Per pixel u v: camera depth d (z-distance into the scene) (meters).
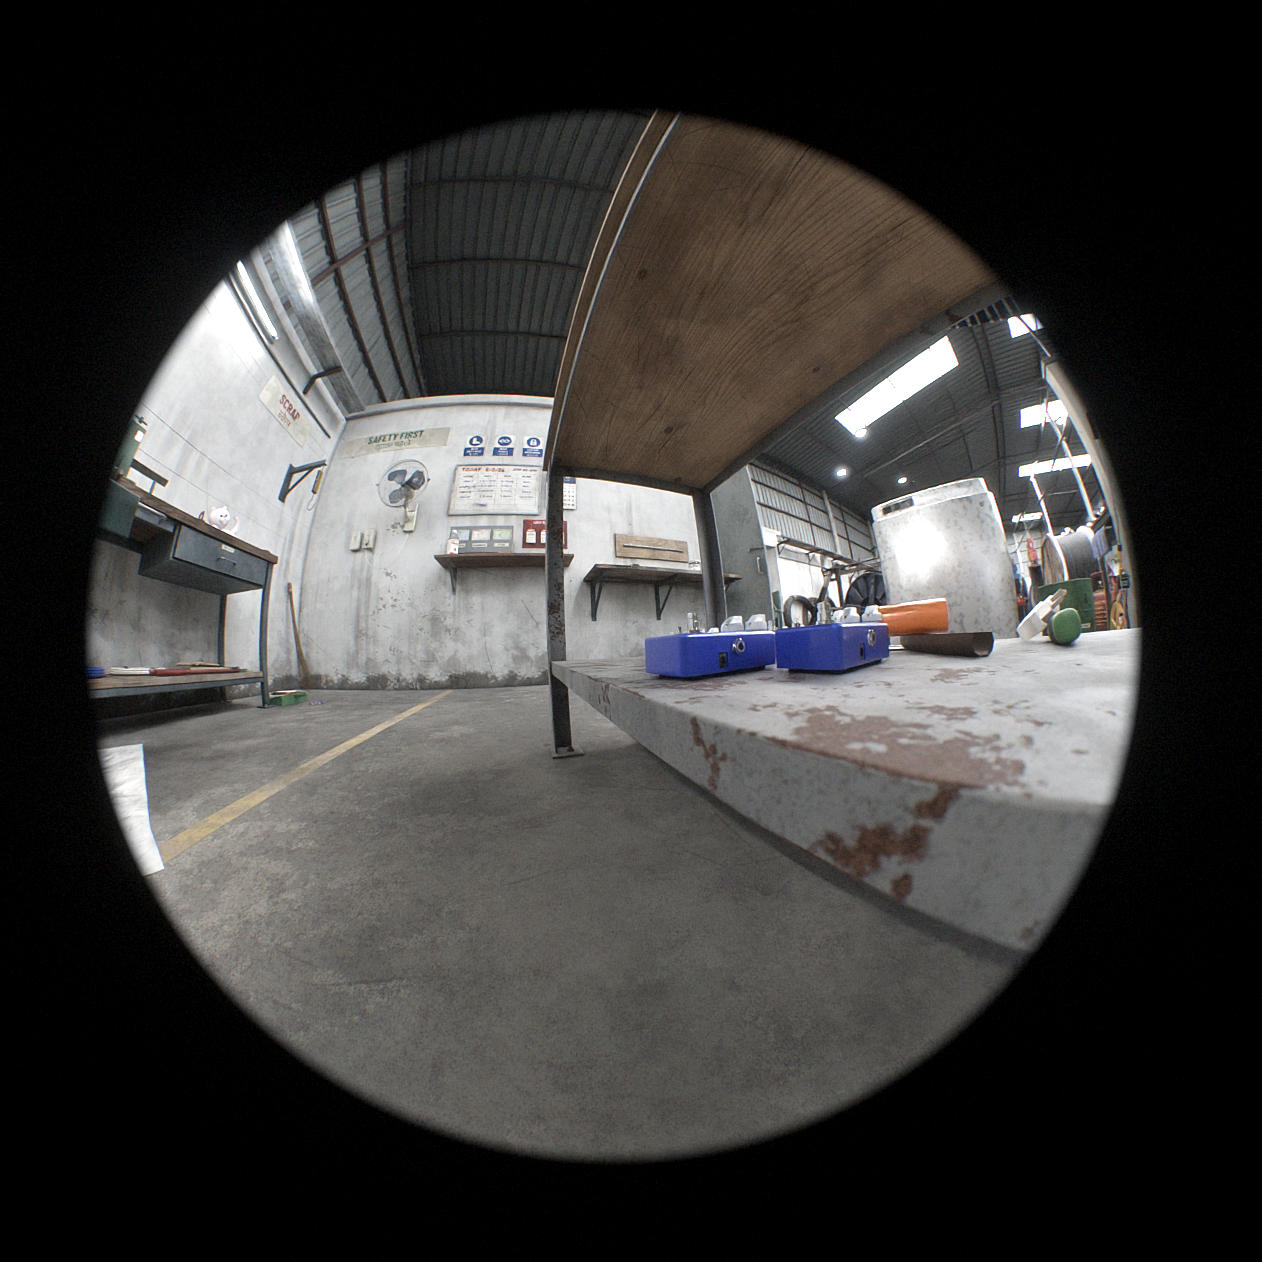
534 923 0.170
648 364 0.389
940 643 0.144
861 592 3.143
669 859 0.268
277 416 0.671
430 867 0.222
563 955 0.135
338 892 0.126
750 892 0.189
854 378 0.287
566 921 0.177
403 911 0.143
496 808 0.389
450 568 1.799
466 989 0.083
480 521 2.025
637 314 0.273
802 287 0.152
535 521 2.167
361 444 1.625
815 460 6.185
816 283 0.134
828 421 4.583
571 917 0.182
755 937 0.132
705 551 0.881
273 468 0.845
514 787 0.472
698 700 0.124
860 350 0.225
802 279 0.137
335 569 1.587
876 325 0.153
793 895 0.167
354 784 0.366
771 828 0.059
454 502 1.945
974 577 0.563
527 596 2.123
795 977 0.079
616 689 0.189
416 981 0.073
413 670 1.803
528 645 2.105
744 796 0.071
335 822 0.238
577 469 0.753
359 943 0.083
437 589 1.897
